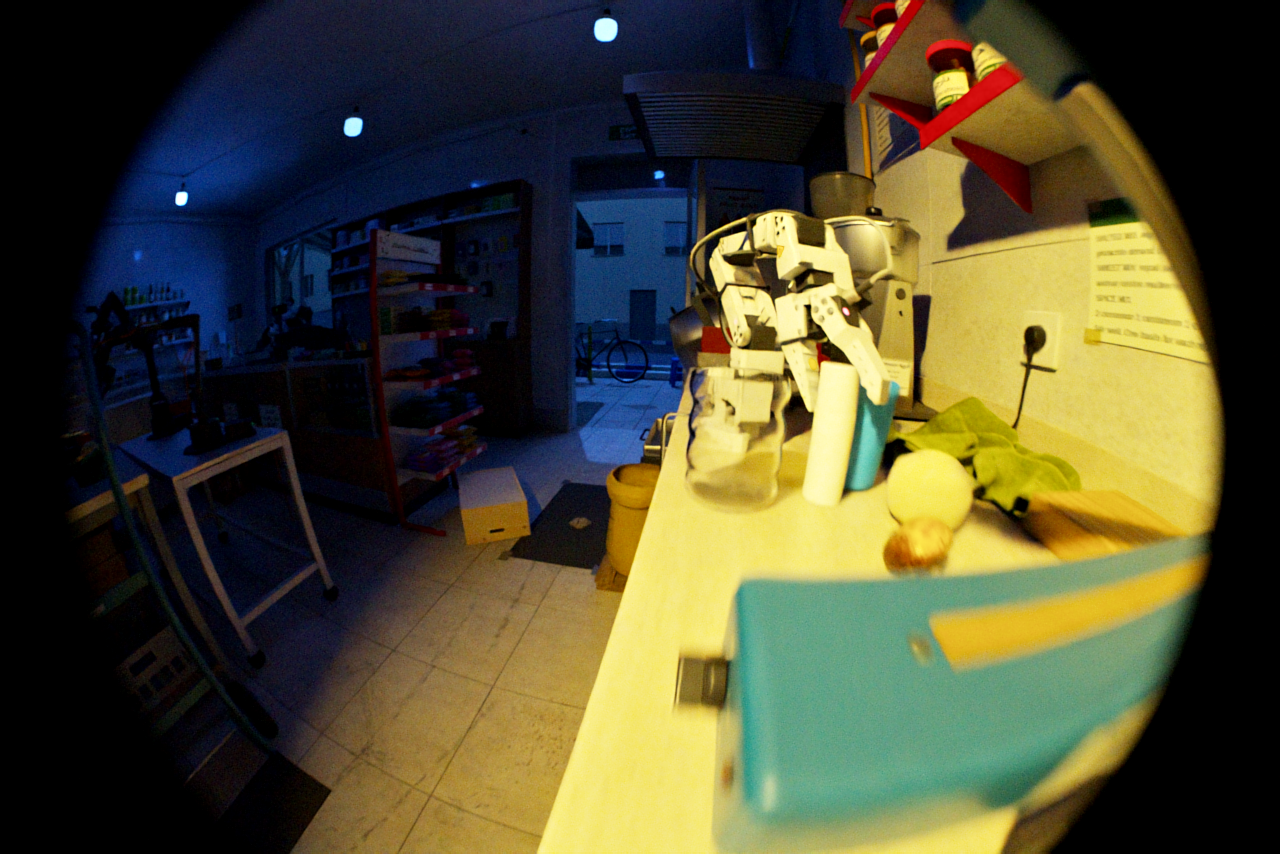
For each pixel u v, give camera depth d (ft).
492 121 9.181
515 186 9.422
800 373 1.012
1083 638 0.200
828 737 0.201
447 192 10.040
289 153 7.488
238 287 11.386
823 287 0.914
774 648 0.294
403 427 5.412
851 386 0.872
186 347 9.120
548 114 8.877
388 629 3.676
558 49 6.119
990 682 0.205
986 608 0.291
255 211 10.702
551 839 0.249
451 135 9.373
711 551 0.793
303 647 3.032
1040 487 0.797
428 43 4.978
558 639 3.934
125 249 4.938
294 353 5.451
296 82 4.455
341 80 5.176
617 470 5.018
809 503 1.000
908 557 0.614
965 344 1.961
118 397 4.321
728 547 0.806
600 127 8.909
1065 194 0.886
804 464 1.284
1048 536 0.647
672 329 5.415
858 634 0.297
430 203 9.851
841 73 3.212
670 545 0.816
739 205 9.039
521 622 4.144
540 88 7.805
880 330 1.814
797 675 0.262
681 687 0.346
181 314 8.271
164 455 2.226
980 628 0.254
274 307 5.794
